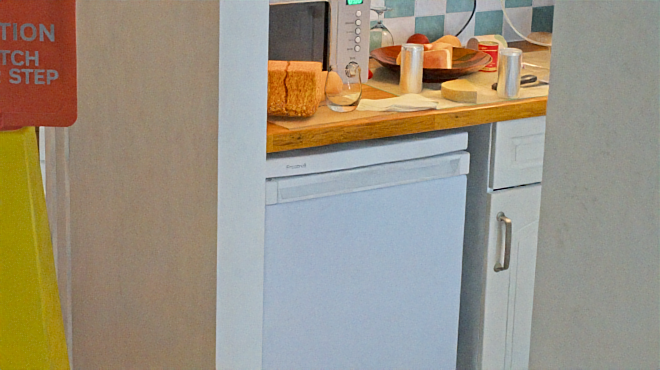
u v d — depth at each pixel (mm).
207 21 2987
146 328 3405
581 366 2189
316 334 3405
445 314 3604
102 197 3514
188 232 3172
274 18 3444
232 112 3014
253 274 3140
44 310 2641
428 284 3551
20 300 2632
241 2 2963
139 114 3295
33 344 2647
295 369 3397
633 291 2079
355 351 3480
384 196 3413
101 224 3538
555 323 2225
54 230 3732
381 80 3716
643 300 2065
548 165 2193
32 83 2601
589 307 2158
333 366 3455
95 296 3621
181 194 3177
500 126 3546
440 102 3504
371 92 3587
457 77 3769
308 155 3272
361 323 3469
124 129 3368
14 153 2585
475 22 4194
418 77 3566
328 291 3393
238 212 3081
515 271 3692
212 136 3031
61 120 2617
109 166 3460
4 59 2589
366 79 3614
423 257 3522
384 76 3762
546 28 4342
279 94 3266
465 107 3467
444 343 3625
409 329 3553
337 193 3338
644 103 2016
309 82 3250
